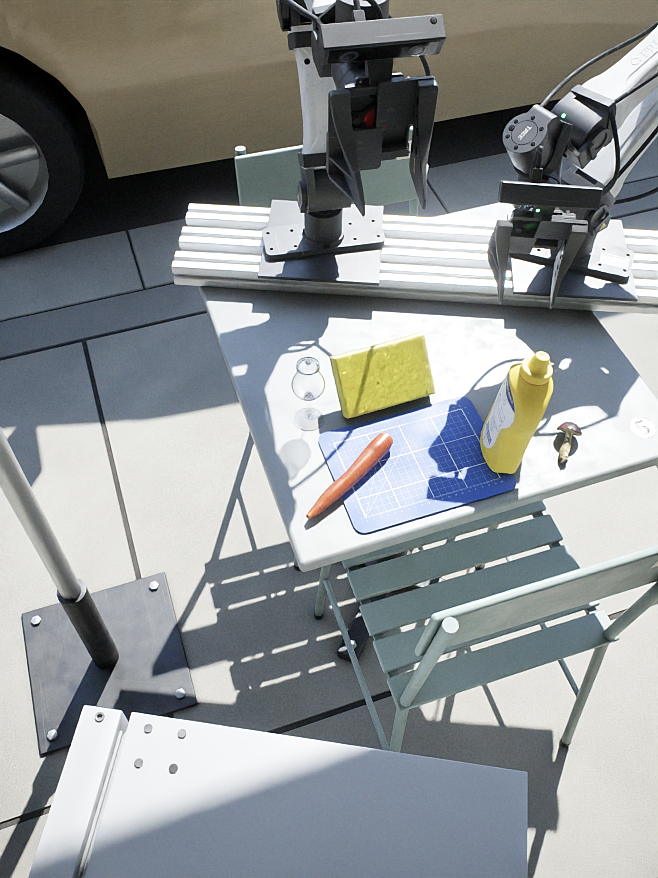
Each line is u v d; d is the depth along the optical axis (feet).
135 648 5.787
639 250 4.596
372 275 4.362
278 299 4.464
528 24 7.942
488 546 4.635
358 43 2.623
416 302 4.462
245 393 4.067
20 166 7.729
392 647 4.272
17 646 5.814
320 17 2.987
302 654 5.805
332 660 5.781
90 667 5.701
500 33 7.923
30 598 6.035
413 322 4.372
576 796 5.260
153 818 2.553
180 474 6.704
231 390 7.240
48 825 2.538
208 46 7.134
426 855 2.499
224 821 2.550
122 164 7.854
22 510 4.082
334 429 3.939
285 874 2.464
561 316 4.411
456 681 4.169
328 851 2.503
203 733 2.709
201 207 4.715
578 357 4.235
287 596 6.069
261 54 7.338
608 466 3.829
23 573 6.155
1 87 6.900
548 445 3.897
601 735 5.491
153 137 7.694
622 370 4.185
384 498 3.697
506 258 3.641
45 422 7.007
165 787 2.608
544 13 7.902
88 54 6.890
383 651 4.259
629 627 5.952
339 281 4.338
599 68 8.679
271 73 7.514
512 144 3.477
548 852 5.064
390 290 4.437
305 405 4.025
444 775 2.638
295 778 2.628
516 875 2.469
